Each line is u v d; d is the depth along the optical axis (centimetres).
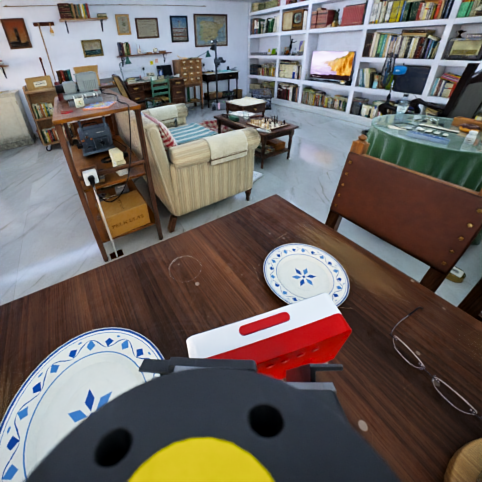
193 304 49.6
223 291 52.0
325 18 396.6
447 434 29.2
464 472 25.1
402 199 62.1
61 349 40.0
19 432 30.6
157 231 173.1
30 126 415.2
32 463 28.5
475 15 248.3
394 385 34.5
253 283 53.3
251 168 196.5
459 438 28.7
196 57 487.9
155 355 39.0
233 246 63.9
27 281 146.8
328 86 429.9
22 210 219.4
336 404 10.4
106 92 183.4
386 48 333.0
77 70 383.8
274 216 73.9
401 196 62.2
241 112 325.8
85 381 37.1
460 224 52.1
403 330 41.5
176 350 41.6
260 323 21.2
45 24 370.3
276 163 278.6
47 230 191.7
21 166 314.4
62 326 46.0
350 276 52.9
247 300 49.7
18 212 216.8
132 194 171.9
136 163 142.1
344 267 55.2
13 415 32.0
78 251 169.4
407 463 27.3
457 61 269.8
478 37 252.4
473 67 151.6
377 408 32.4
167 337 43.7
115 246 172.7
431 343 39.1
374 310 45.4
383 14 322.2
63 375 37.3
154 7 441.8
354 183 73.2
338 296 47.0
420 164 129.5
